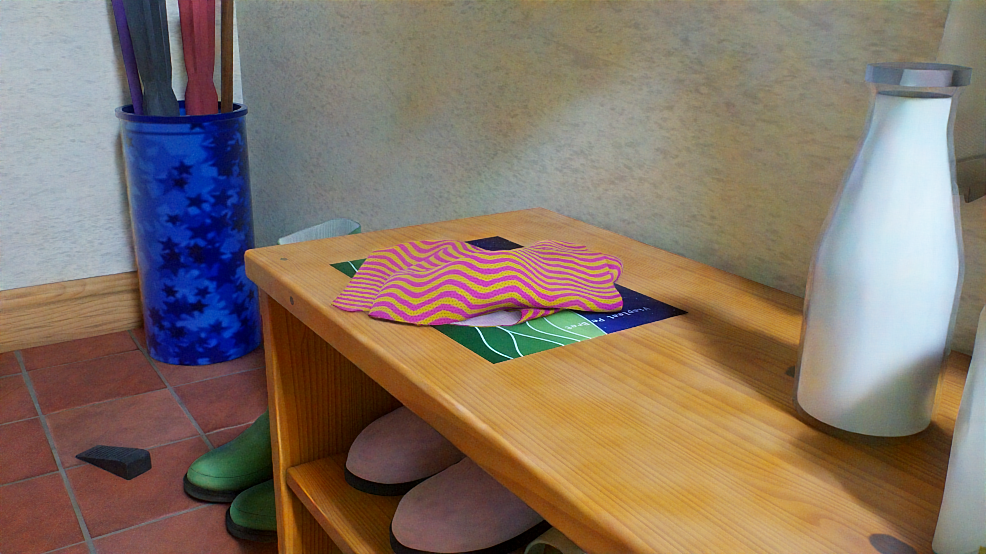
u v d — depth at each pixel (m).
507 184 1.077
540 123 1.001
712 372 0.564
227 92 1.589
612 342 0.609
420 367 0.564
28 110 1.652
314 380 0.850
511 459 0.466
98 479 1.295
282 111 1.678
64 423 1.455
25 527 1.181
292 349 0.828
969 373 0.357
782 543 0.391
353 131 1.425
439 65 1.166
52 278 1.754
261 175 1.841
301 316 0.705
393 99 1.291
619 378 0.553
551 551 0.715
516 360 0.577
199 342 1.659
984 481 0.358
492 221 0.917
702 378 0.555
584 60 0.919
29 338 1.745
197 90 1.659
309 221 1.654
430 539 0.704
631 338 0.616
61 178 1.714
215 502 1.244
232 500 1.231
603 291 0.671
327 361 0.852
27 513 1.212
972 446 0.360
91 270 1.790
